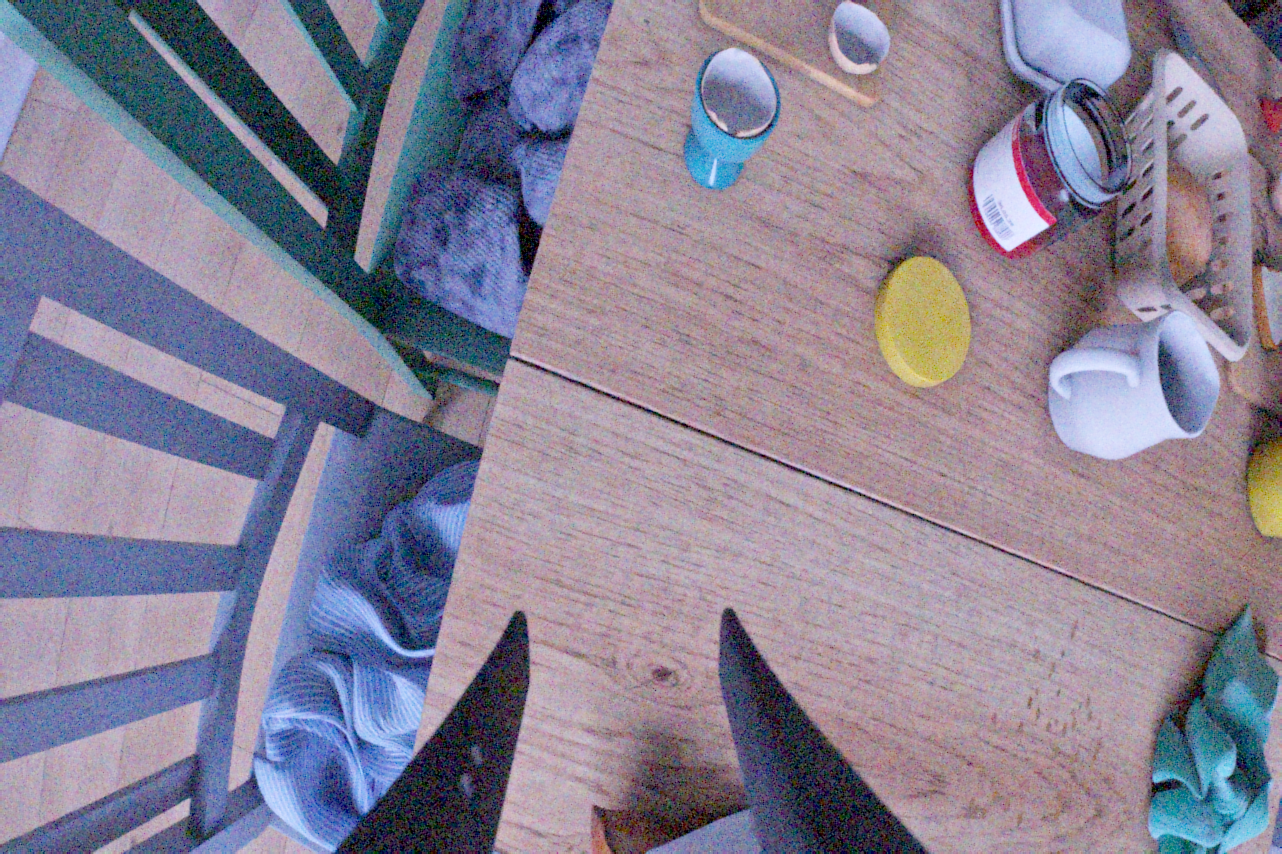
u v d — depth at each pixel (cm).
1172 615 39.1
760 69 32.1
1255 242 44.5
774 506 35.5
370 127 54.1
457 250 58.1
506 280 56.7
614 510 34.2
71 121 101.4
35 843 26.2
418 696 46.7
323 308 105.6
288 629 57.4
